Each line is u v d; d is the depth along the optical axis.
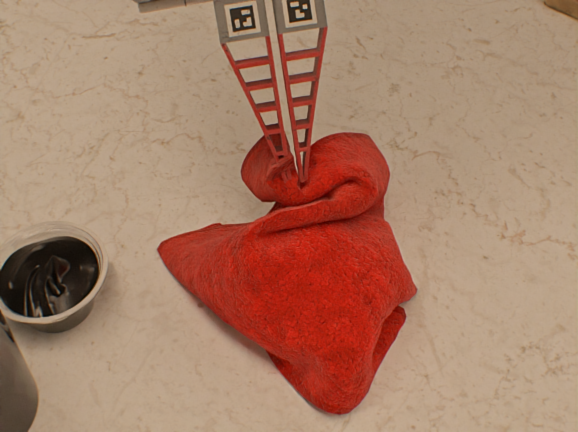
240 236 0.485
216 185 0.606
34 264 0.526
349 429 0.485
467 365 0.508
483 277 0.548
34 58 0.705
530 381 0.499
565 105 0.646
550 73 0.670
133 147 0.633
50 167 0.624
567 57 0.682
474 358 0.511
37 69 0.696
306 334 0.478
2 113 0.664
